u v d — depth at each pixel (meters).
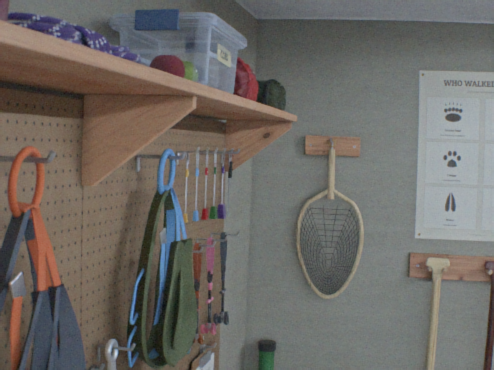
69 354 0.997
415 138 2.538
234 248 2.469
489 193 2.480
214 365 2.184
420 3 2.240
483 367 2.441
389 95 2.554
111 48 1.056
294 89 2.634
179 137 1.758
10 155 1.009
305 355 2.660
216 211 1.992
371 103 2.570
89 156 1.234
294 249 2.656
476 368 2.511
